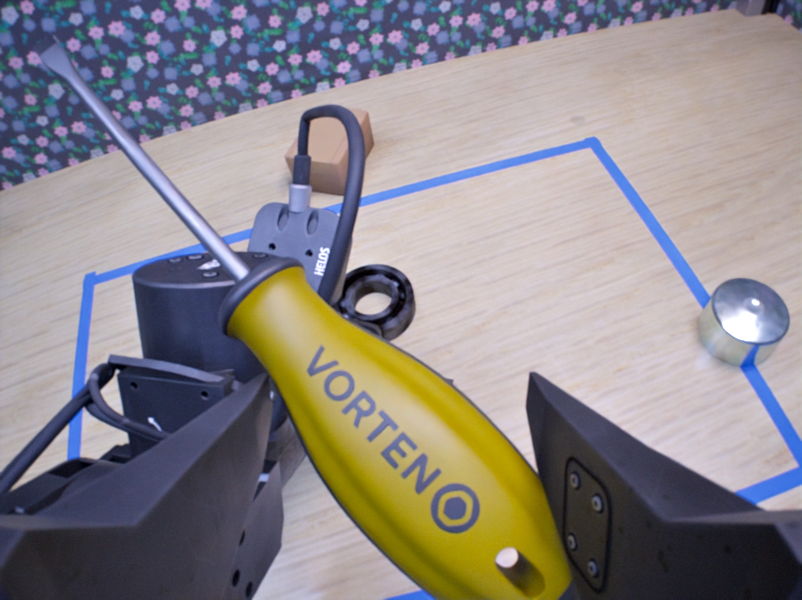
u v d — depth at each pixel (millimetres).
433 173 566
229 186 593
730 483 353
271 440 204
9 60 532
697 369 406
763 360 400
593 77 636
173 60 594
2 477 195
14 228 606
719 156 537
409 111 633
